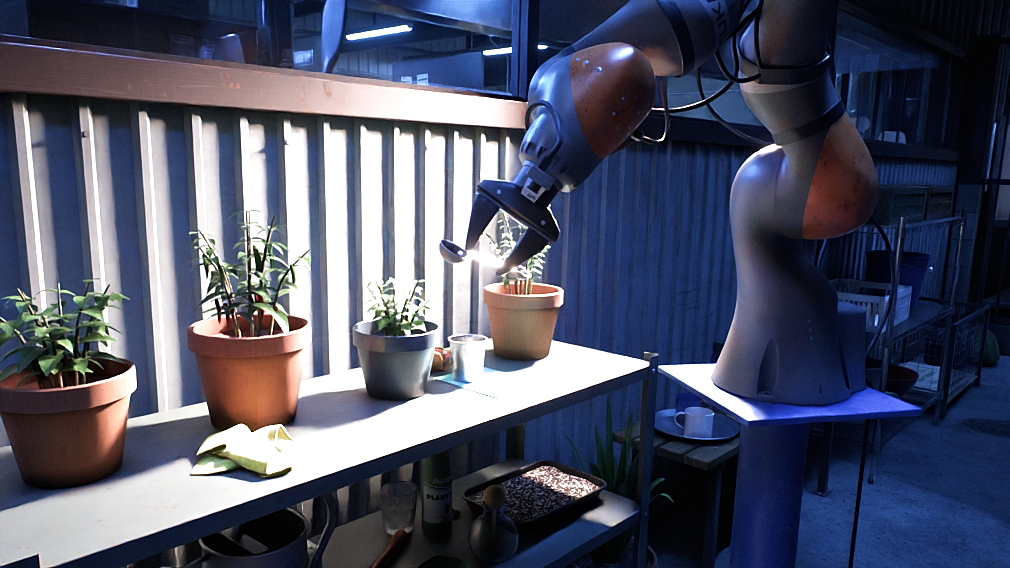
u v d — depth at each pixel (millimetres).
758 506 1367
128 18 3541
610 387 1519
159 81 1226
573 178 972
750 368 1295
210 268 1367
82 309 961
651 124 2317
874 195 1213
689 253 2654
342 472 1044
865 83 5658
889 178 4221
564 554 1485
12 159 1113
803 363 1261
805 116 1168
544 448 2198
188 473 1017
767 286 1283
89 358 994
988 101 5170
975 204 5298
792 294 1265
